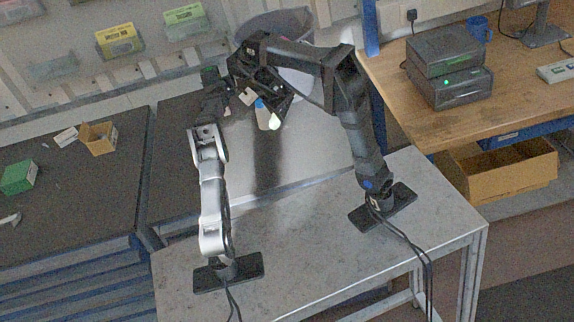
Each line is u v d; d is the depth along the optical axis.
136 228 1.377
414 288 1.788
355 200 1.209
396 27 1.688
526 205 1.946
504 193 1.976
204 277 1.119
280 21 1.675
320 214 1.200
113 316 1.597
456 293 1.929
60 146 1.774
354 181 1.261
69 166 1.675
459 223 1.083
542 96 1.421
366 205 1.130
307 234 1.160
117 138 1.743
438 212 1.120
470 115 1.430
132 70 1.822
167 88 1.864
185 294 1.106
